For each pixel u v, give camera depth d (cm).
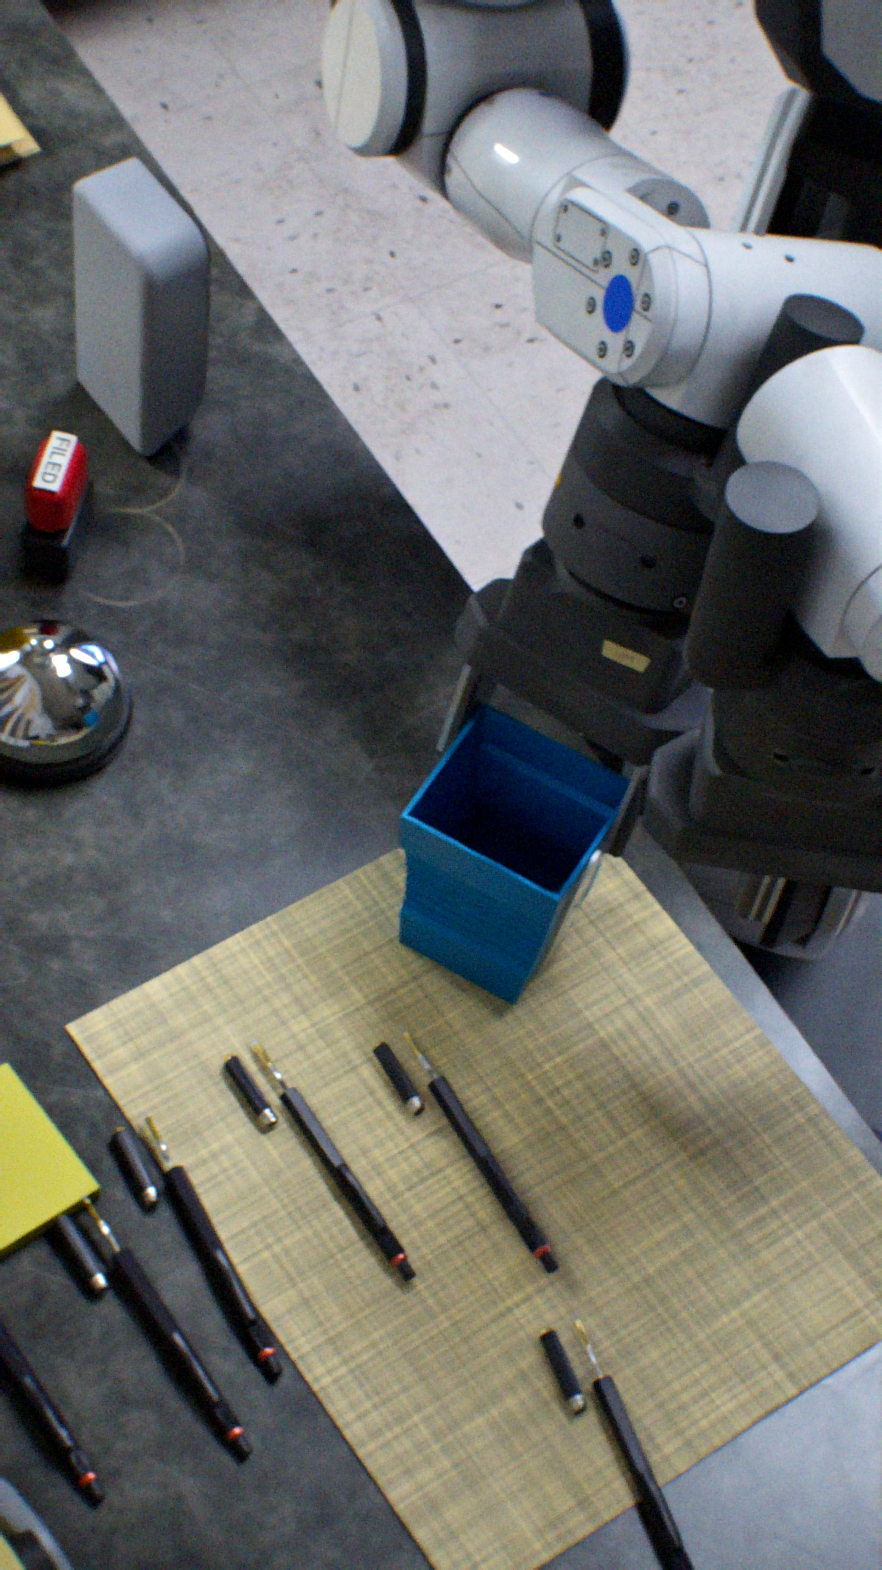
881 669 101.6
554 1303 124.8
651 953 135.0
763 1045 132.9
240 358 153.0
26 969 131.5
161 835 136.1
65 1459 118.4
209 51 270.8
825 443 102.9
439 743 130.0
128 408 146.2
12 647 135.5
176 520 146.6
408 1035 130.6
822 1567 119.7
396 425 247.9
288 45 272.3
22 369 151.1
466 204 127.9
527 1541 118.9
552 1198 127.6
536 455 247.5
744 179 268.4
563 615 122.0
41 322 153.0
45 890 133.9
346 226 260.2
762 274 111.6
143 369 142.2
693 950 135.3
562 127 124.7
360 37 128.8
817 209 143.5
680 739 119.8
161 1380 121.3
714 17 280.3
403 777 139.3
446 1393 122.1
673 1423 122.3
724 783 114.6
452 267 258.7
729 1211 128.0
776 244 113.2
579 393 251.9
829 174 136.8
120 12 272.6
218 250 157.1
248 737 139.7
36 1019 130.1
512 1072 130.8
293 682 141.7
